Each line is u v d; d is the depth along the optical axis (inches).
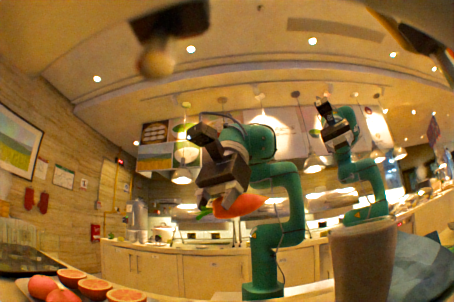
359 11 43.89
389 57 61.39
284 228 18.70
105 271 57.72
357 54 66.55
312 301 9.15
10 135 43.42
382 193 16.69
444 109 79.16
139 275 56.40
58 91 76.26
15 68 40.04
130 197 152.04
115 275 56.86
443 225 37.85
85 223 94.22
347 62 73.21
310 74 77.98
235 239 76.02
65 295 5.52
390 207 55.77
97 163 116.24
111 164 133.63
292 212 19.28
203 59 77.53
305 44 67.38
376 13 3.74
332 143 15.78
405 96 80.20
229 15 56.04
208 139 12.56
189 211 68.23
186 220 68.16
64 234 73.54
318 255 51.36
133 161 168.71
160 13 2.66
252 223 66.30
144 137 110.55
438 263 3.05
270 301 10.73
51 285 6.12
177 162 100.96
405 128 124.10
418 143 163.24
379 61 66.46
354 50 64.69
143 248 60.37
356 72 71.60
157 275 55.98
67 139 86.90
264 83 84.85
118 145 142.72
